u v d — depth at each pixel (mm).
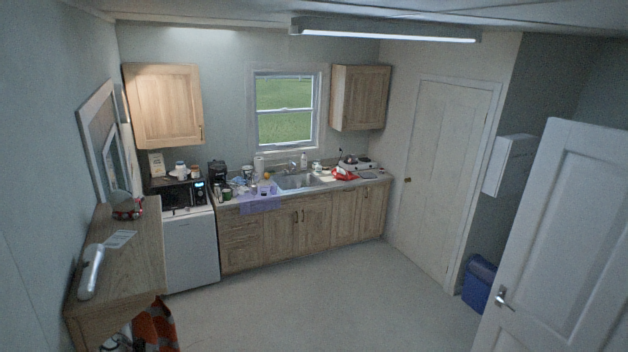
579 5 951
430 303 3133
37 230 602
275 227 3345
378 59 3770
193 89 2762
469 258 3117
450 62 2865
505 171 2579
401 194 3714
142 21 2671
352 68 3331
